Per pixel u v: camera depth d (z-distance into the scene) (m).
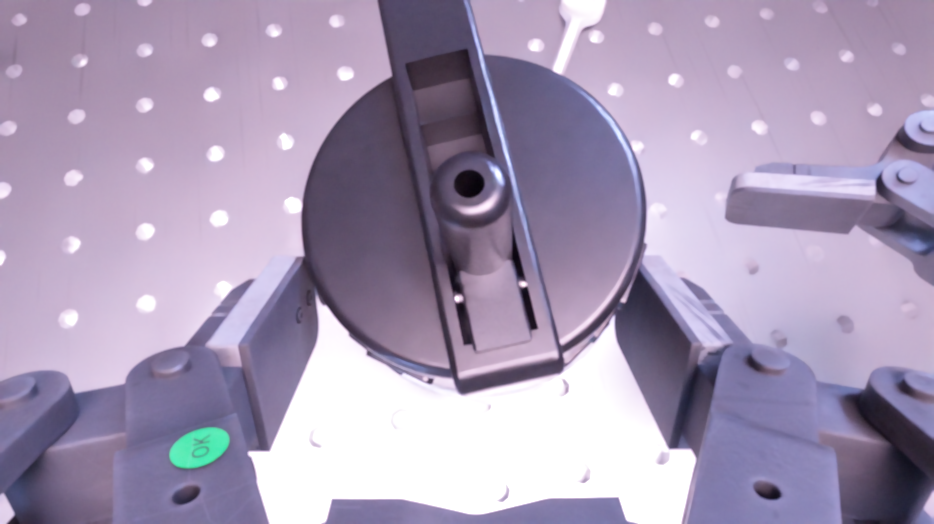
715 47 0.419
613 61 0.411
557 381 0.342
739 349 0.078
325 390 0.324
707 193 0.376
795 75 0.412
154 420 0.064
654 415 0.097
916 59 0.422
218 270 0.347
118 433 0.069
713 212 0.371
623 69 0.409
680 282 0.100
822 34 0.427
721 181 0.379
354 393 0.324
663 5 0.431
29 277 0.341
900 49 0.430
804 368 0.073
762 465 0.051
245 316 0.088
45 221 0.354
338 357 0.331
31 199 0.359
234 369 0.082
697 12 0.430
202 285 0.343
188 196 0.363
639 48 0.416
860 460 0.069
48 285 0.340
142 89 0.390
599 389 0.329
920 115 0.152
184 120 0.383
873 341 0.344
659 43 0.418
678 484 0.312
